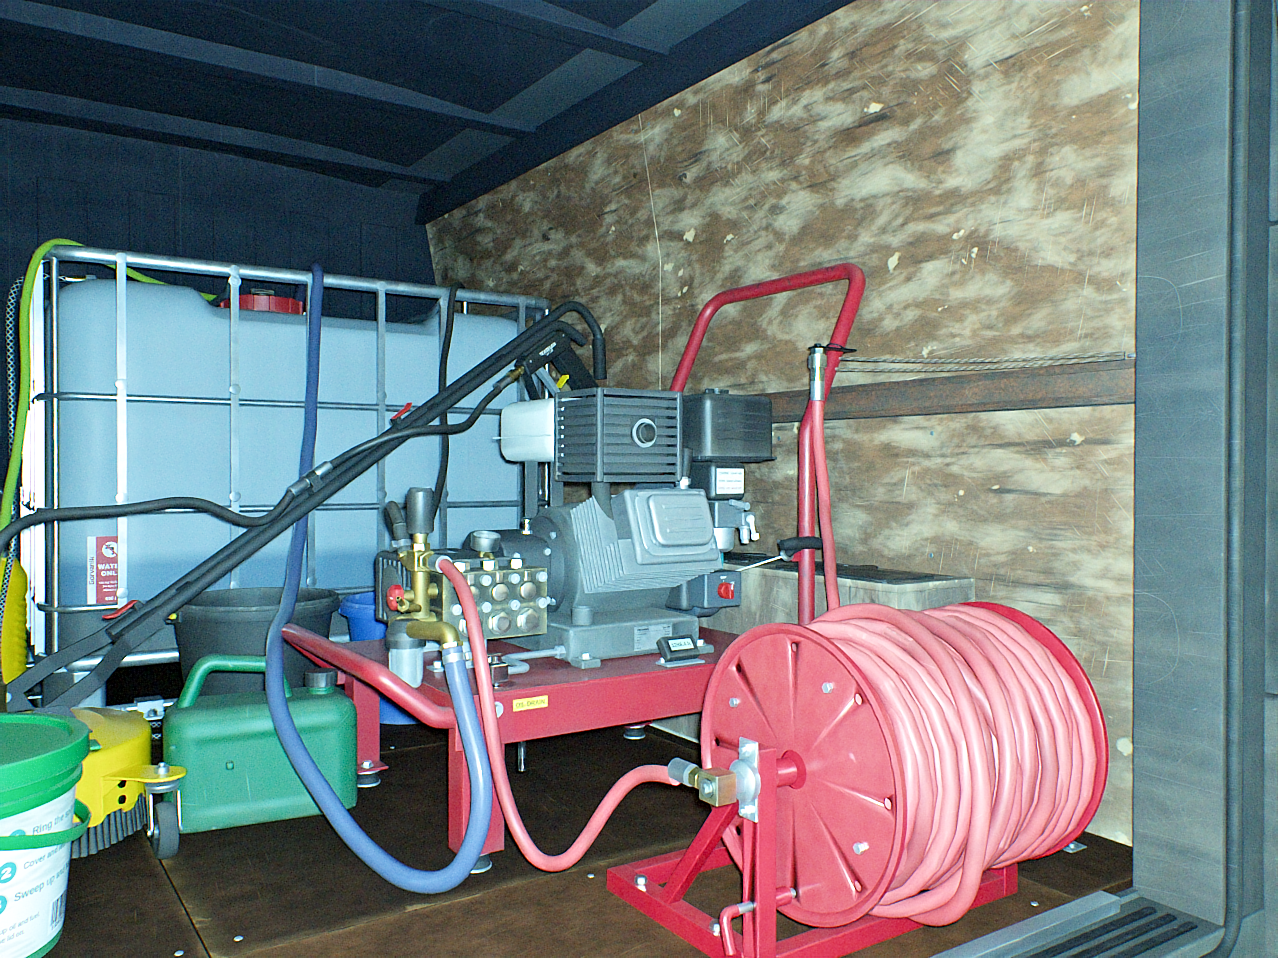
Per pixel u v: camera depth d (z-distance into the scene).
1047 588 1.505
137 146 2.873
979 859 0.970
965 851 1.029
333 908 1.195
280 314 2.360
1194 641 1.224
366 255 3.231
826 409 1.879
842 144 1.823
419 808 1.545
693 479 1.683
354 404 2.384
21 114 2.538
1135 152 1.392
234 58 2.235
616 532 1.558
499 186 2.884
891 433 1.754
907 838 0.966
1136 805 1.285
